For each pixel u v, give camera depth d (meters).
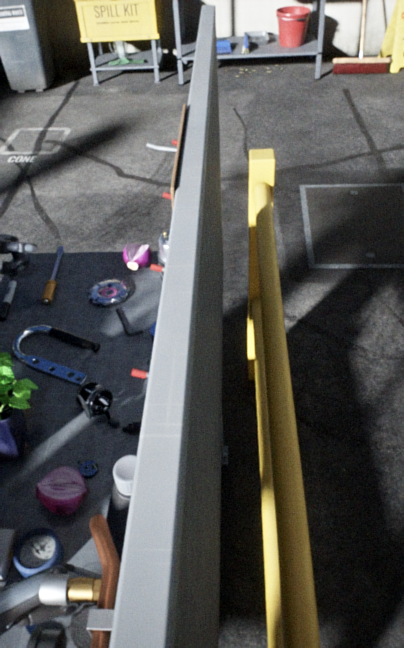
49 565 0.788
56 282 1.326
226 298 2.562
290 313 2.464
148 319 1.208
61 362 1.125
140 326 1.193
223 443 1.971
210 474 0.616
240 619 1.539
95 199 3.314
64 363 1.123
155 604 0.246
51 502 0.836
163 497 0.284
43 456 0.960
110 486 0.909
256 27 4.849
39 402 1.050
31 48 4.451
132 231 3.034
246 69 4.829
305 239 2.886
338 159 3.520
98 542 0.381
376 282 2.593
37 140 3.978
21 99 4.601
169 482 0.290
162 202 3.249
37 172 3.609
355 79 4.533
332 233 2.905
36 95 4.651
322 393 2.113
